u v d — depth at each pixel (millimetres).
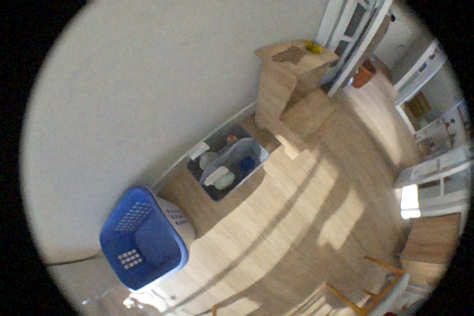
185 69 294
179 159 638
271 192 696
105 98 162
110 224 361
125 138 296
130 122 278
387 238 569
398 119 976
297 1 211
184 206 662
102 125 196
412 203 496
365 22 248
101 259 405
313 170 735
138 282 321
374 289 401
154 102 303
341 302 428
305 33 432
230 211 664
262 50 327
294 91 741
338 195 692
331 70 773
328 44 523
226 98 551
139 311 325
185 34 196
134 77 194
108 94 163
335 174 730
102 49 71
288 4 222
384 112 962
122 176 375
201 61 307
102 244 305
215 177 440
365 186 708
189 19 161
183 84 335
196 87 383
